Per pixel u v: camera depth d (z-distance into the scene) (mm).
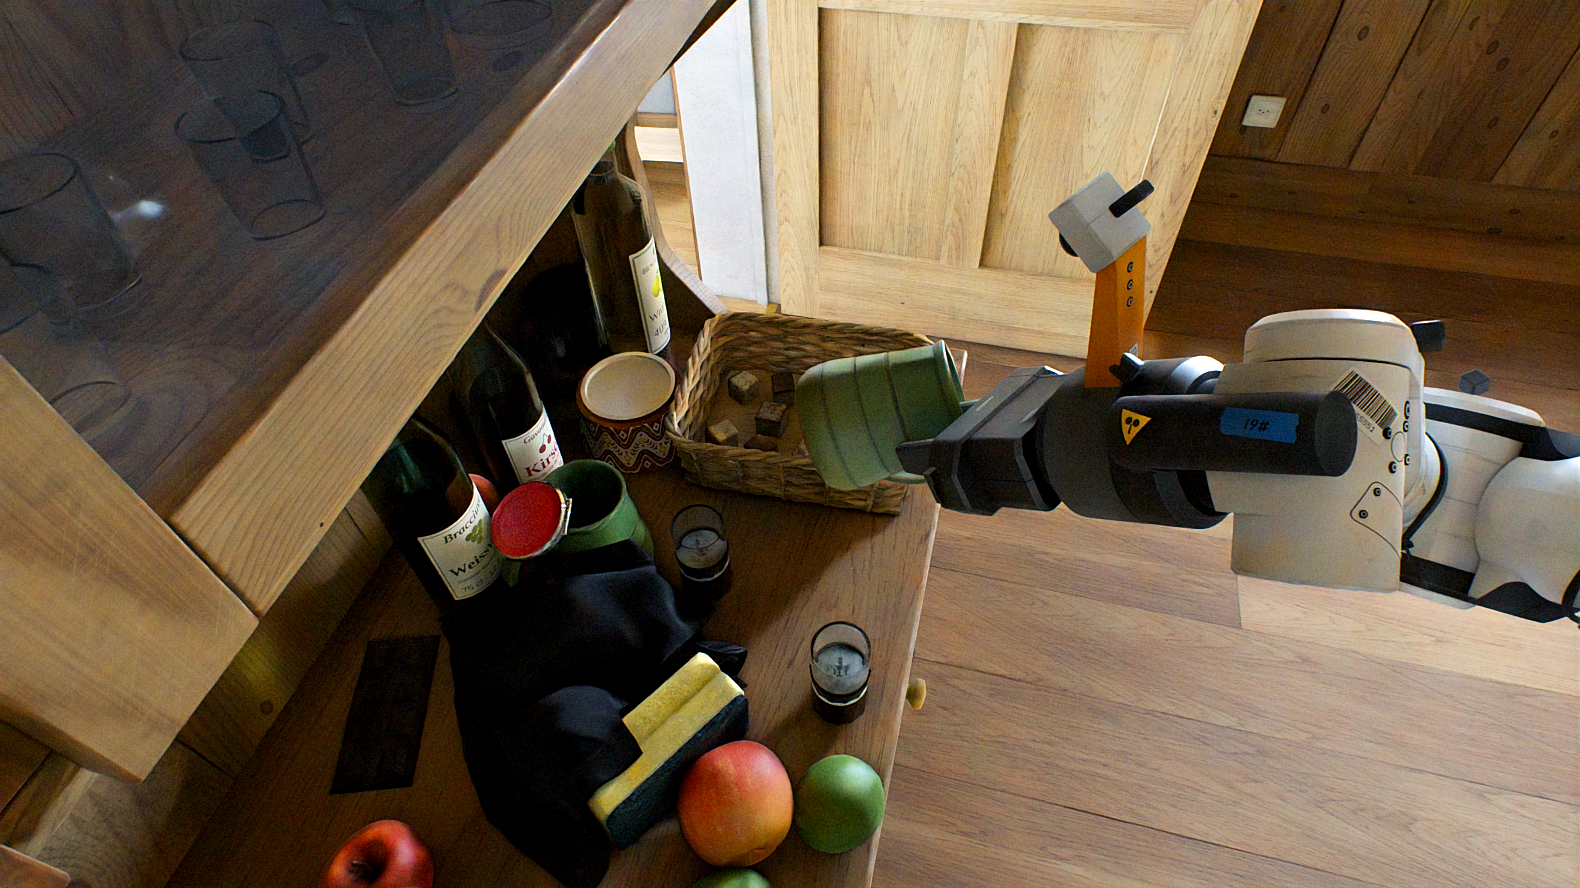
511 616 734
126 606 235
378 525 811
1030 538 1845
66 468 213
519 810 647
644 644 688
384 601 795
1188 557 1800
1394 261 2404
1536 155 2297
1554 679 1601
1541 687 1592
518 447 760
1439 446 509
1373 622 1690
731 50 1875
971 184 1910
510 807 652
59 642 218
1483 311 2258
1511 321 2229
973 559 1816
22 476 203
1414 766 1506
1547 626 1671
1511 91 2204
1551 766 1498
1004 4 1619
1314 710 1578
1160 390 426
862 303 2241
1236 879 1401
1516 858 1405
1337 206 2523
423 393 347
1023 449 490
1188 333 2243
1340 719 1565
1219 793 1489
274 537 283
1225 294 2338
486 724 705
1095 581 1771
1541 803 1459
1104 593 1752
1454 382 2096
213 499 257
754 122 1975
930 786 1515
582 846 641
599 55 442
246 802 679
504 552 700
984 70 1719
